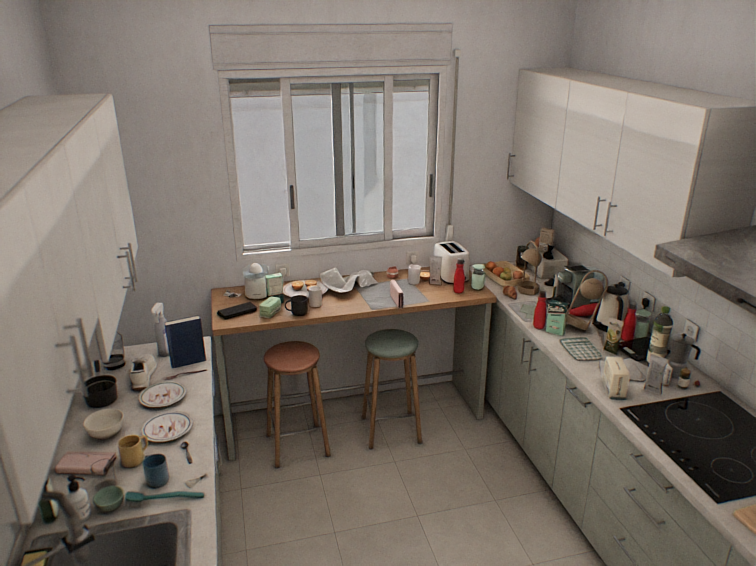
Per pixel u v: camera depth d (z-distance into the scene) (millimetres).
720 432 2593
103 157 2373
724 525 2140
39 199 1484
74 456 2410
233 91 3572
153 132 3416
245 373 4138
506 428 4082
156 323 3086
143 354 3166
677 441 2539
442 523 3338
